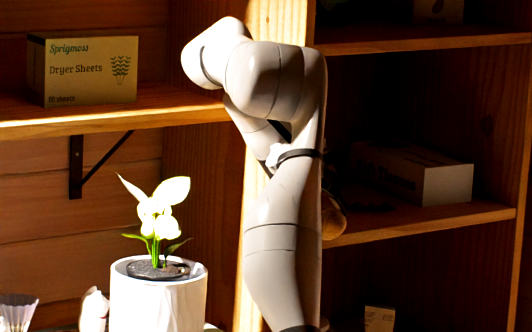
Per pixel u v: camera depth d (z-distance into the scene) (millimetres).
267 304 1717
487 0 2808
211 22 2616
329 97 2982
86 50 2446
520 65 2755
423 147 2917
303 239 1729
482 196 2864
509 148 2796
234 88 1829
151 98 2560
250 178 2564
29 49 2452
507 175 2806
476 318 2906
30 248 2658
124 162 2751
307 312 1703
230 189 2615
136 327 2321
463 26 2748
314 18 2415
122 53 2484
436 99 2942
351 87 3010
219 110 2515
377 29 2646
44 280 2688
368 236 2588
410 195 2783
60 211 2679
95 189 2713
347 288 3115
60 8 2596
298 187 1753
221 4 2588
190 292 2327
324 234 2280
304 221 1738
